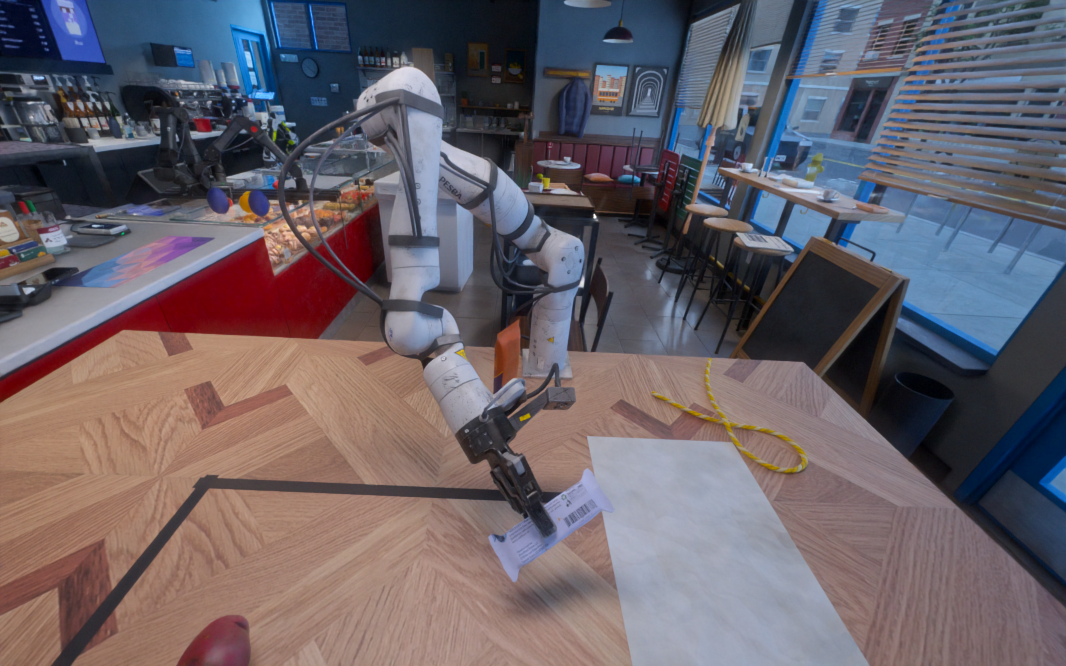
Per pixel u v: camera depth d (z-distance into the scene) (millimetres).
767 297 3304
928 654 521
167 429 786
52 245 1497
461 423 546
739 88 3407
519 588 565
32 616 507
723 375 1041
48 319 1131
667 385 992
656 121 5804
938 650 526
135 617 512
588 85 5598
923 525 687
